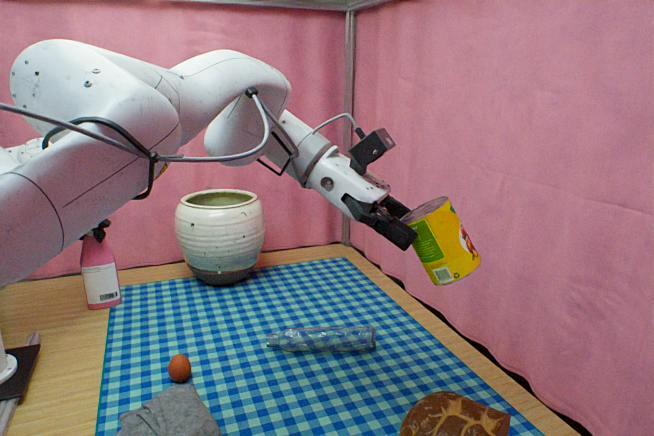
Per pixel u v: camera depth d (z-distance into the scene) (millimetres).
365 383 932
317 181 652
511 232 942
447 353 1036
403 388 919
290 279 1401
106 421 821
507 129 923
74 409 850
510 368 977
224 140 605
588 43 740
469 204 1047
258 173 1543
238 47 1407
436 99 1121
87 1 1240
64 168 311
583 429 967
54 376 941
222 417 835
